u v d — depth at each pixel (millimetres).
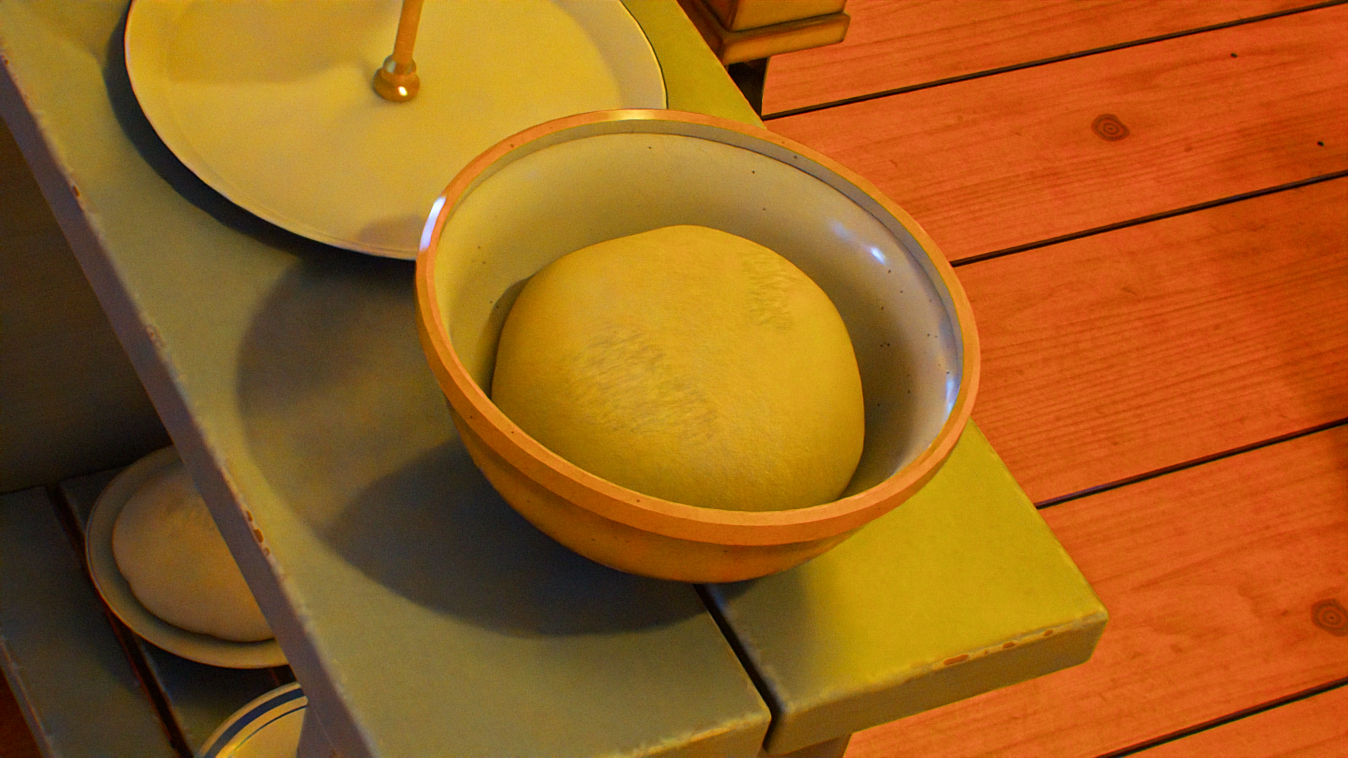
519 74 1380
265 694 1582
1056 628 1235
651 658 1184
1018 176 2185
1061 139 2220
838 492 1184
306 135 1328
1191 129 2256
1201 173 2227
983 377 2050
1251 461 2048
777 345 1176
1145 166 2220
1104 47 2298
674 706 1171
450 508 1212
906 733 1843
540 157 1217
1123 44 2306
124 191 1288
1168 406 2067
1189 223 2190
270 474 1205
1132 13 2330
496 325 1220
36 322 1580
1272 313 2146
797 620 1210
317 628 1161
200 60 1345
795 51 2083
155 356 1239
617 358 1159
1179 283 2147
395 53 1342
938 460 1141
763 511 1108
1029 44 2282
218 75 1341
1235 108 2282
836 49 2235
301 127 1330
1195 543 1990
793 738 1197
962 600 1234
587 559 1209
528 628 1181
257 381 1235
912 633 1217
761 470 1151
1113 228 2176
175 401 1230
